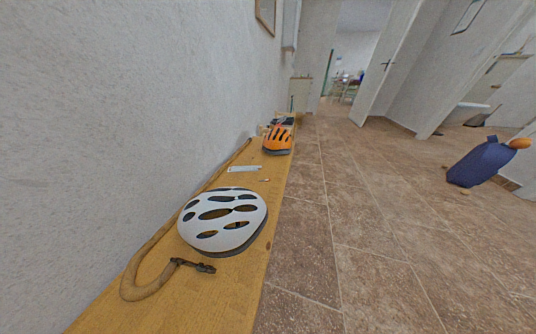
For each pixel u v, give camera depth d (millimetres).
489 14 1463
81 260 256
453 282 622
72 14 202
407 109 2384
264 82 1133
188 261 312
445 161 1520
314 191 1126
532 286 609
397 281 626
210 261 325
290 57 2216
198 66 443
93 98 236
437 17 2065
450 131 2366
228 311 255
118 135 277
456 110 2254
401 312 544
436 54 2010
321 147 1841
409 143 1941
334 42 5811
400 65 2485
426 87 2080
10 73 167
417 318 530
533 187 1009
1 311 187
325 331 504
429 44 2164
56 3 188
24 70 175
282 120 1333
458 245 759
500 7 1383
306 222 884
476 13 1578
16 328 201
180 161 438
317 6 2341
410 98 2360
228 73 612
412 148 1803
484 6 1521
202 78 468
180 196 463
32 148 189
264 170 645
